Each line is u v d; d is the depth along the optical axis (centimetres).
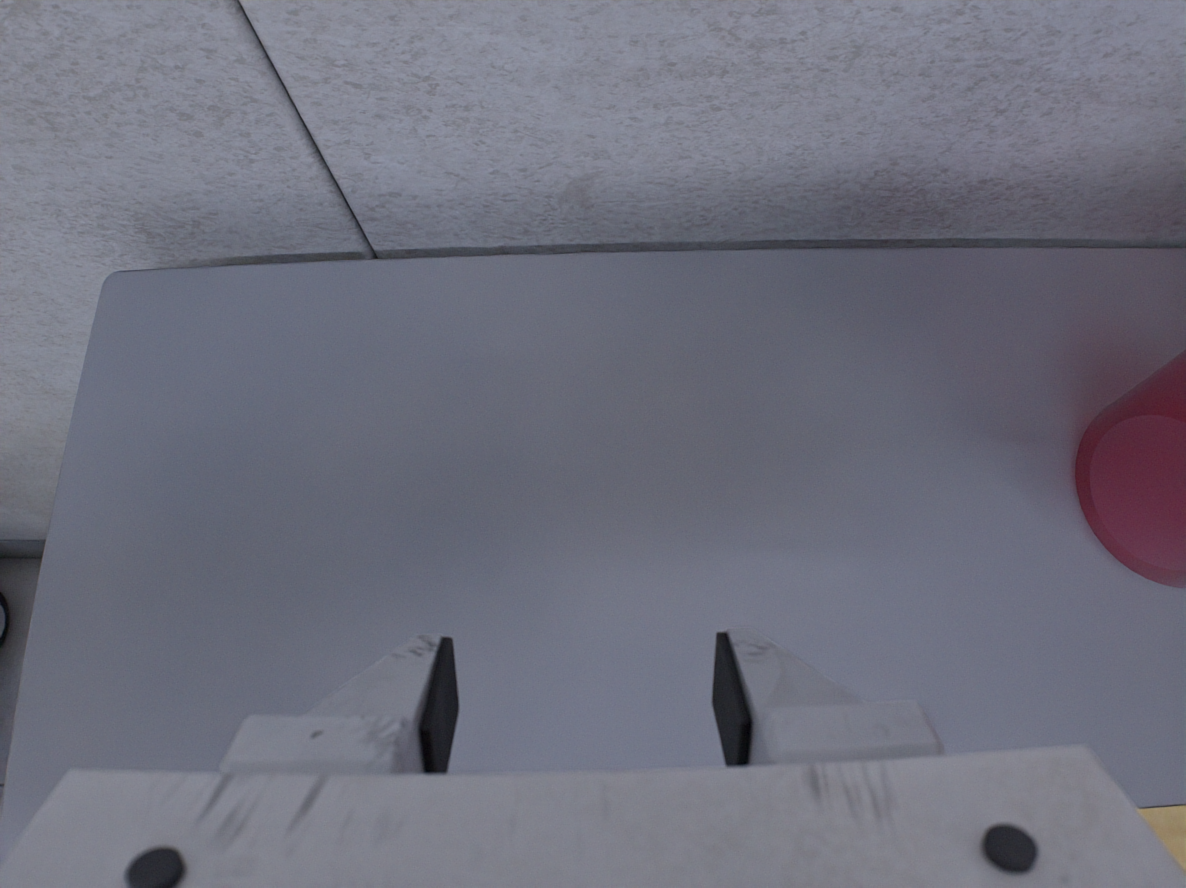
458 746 27.6
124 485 31.1
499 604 29.2
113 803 9.3
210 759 27.6
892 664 28.0
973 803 9.5
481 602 29.2
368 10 24.5
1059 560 29.0
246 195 33.2
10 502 79.2
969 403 31.2
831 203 34.3
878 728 11.5
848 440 30.8
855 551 29.4
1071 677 27.6
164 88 27.2
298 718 11.6
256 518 30.5
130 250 36.7
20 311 41.9
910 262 33.4
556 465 30.9
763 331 32.5
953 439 30.7
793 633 28.5
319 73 26.9
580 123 29.6
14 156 30.1
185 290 34.0
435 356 32.5
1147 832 8.9
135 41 25.1
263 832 9.0
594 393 31.8
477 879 8.6
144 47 25.4
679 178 32.7
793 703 12.7
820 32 25.5
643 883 8.5
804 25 25.3
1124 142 30.2
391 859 8.8
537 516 30.2
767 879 8.6
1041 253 33.4
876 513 29.9
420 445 31.3
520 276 33.6
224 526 30.4
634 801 9.6
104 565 30.0
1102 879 8.4
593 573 29.4
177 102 27.9
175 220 34.7
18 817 27.0
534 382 32.0
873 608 28.7
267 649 28.8
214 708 28.2
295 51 25.9
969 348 32.0
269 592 29.5
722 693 14.5
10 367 48.6
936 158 31.4
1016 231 36.1
